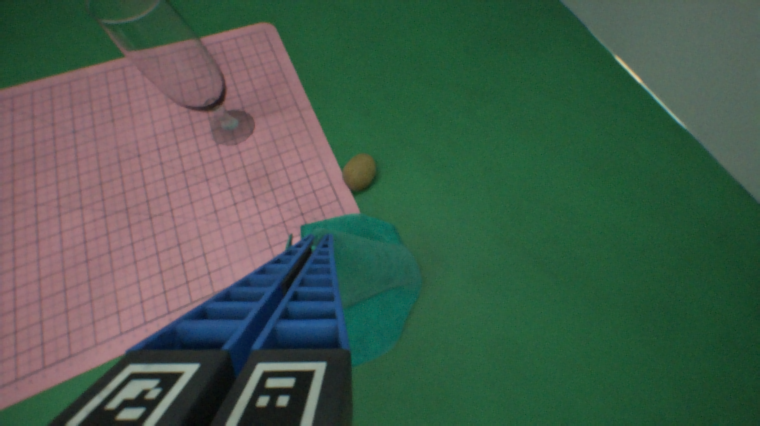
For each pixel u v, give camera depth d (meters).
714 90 0.392
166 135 0.372
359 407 0.278
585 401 0.292
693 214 0.383
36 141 0.357
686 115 0.433
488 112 0.425
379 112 0.412
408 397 0.283
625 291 0.338
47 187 0.336
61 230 0.318
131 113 0.381
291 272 0.094
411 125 0.407
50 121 0.369
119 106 0.384
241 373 0.052
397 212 0.356
